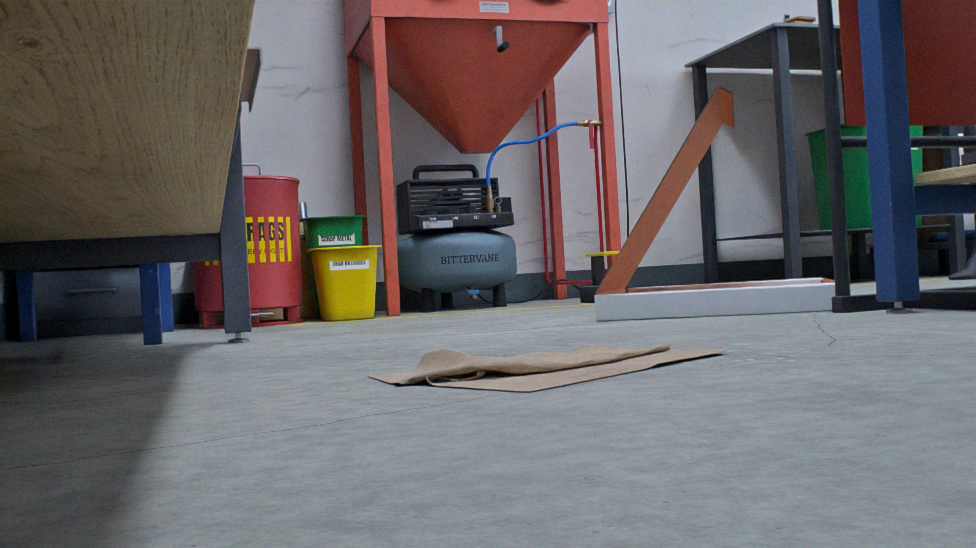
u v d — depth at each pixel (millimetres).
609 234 2858
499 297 2892
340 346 1509
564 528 369
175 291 3000
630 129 3483
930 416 563
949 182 1499
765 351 1026
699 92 3482
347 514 410
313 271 2743
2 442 670
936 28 1697
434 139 3262
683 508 388
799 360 916
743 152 3624
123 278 2576
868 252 3788
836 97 1615
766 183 3652
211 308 2456
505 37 2802
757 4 3656
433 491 446
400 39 2733
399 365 1115
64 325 2515
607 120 2859
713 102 1796
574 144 3416
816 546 325
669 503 397
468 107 2884
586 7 2844
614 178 2862
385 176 2654
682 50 3554
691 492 414
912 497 381
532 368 915
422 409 729
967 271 2890
